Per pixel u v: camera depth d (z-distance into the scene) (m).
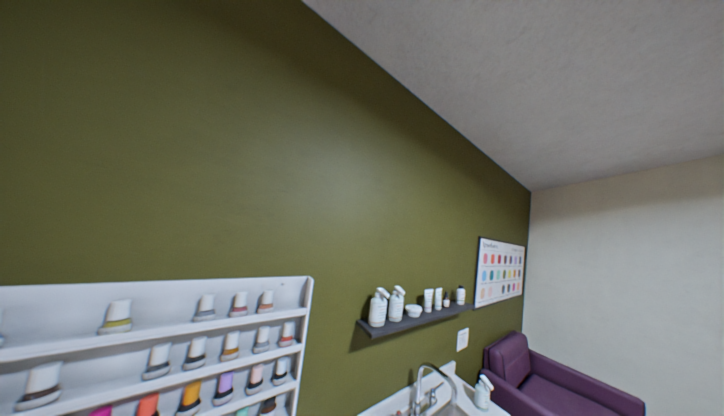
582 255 1.420
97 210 0.304
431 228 0.843
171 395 0.354
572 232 1.485
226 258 0.405
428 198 0.825
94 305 0.300
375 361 0.662
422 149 0.793
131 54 0.321
